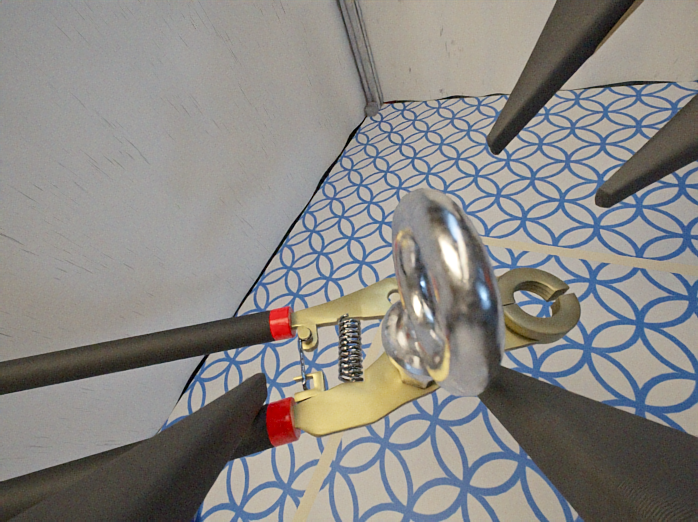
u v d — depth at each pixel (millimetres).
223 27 443
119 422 411
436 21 622
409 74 741
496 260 451
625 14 99
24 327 319
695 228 388
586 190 472
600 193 82
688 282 356
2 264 296
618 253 401
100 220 355
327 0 611
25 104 288
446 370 51
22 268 309
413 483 328
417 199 54
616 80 586
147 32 364
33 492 89
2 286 300
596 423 54
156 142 395
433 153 641
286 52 549
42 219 313
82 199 338
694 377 306
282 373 454
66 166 321
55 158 313
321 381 107
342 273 529
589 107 574
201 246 474
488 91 695
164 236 423
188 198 443
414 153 661
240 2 460
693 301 344
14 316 312
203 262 483
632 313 356
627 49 542
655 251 388
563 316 113
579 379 335
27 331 322
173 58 394
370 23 684
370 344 436
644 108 530
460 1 585
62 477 90
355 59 739
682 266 368
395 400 101
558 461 53
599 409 58
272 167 571
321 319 127
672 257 377
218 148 473
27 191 299
